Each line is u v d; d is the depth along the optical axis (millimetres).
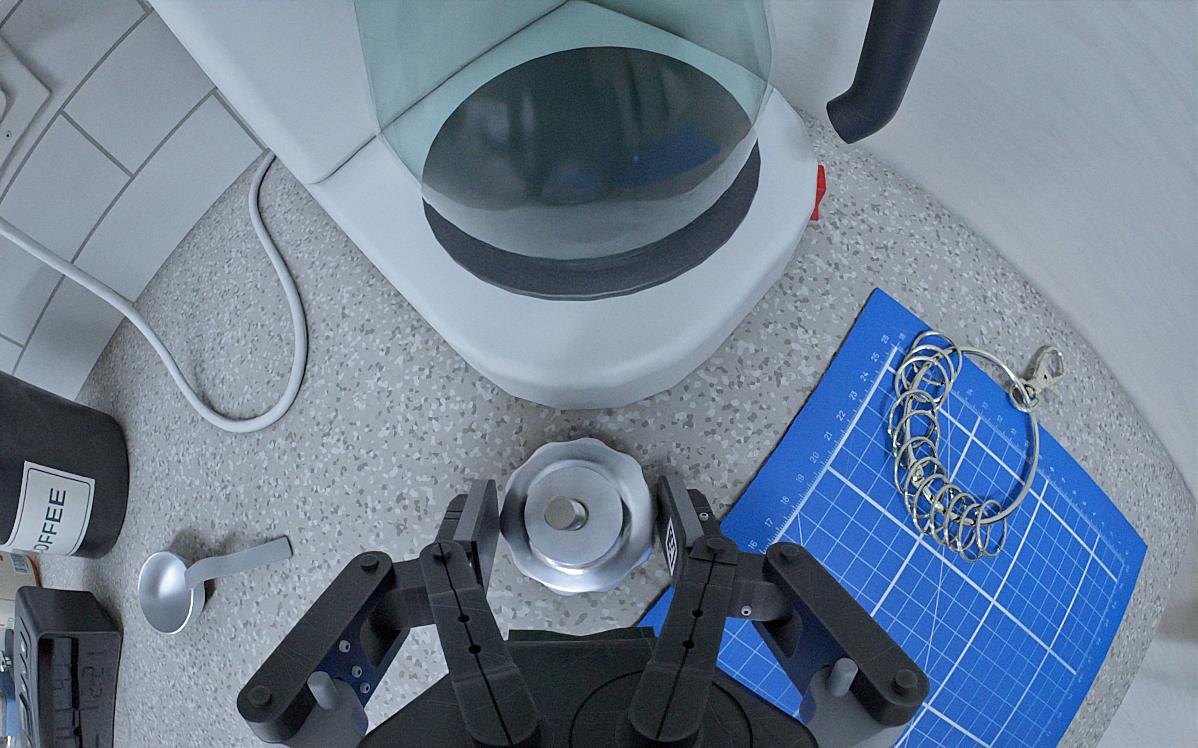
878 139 208
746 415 182
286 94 150
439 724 69
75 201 174
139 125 187
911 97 173
